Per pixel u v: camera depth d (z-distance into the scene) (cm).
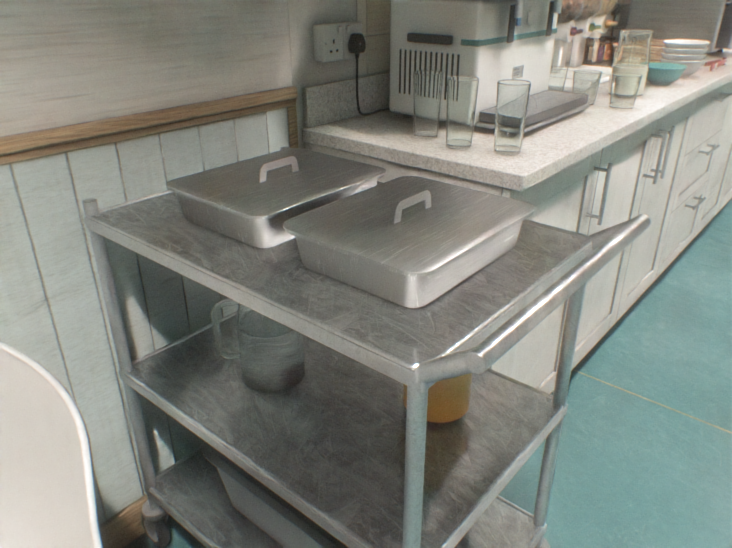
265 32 138.4
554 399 114.7
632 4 278.6
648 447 178.7
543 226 105.2
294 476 98.9
